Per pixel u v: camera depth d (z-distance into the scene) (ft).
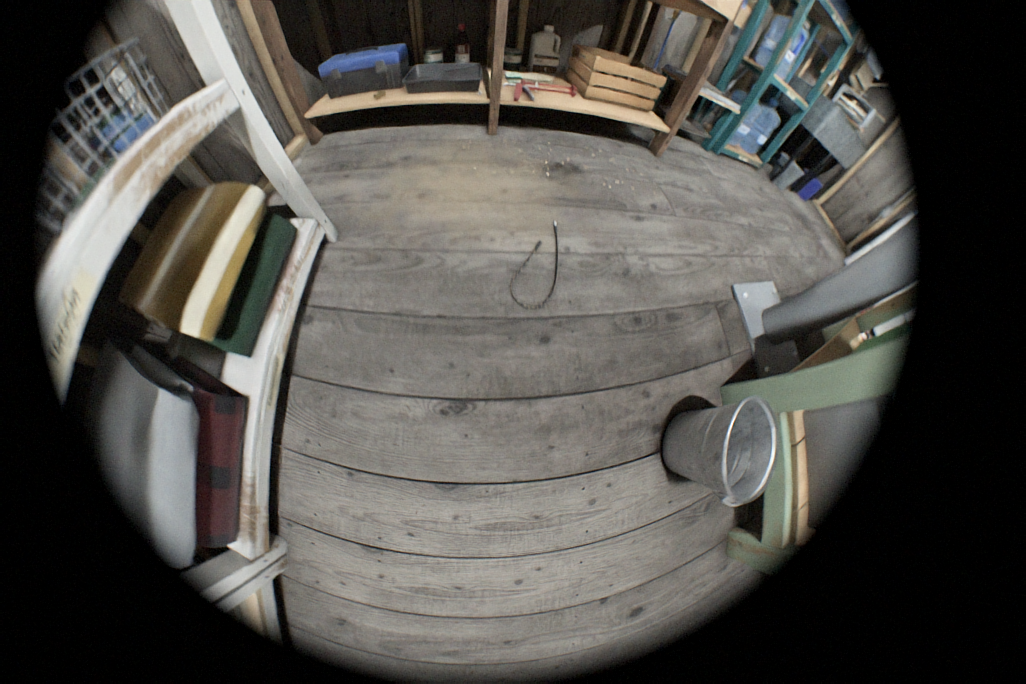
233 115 0.897
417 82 2.677
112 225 0.285
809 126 2.026
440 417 1.384
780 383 0.775
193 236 0.909
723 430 0.739
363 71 2.661
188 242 0.889
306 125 2.833
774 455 0.510
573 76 3.138
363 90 2.926
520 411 1.415
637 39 2.966
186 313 0.727
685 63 3.194
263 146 1.134
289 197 1.569
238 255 1.074
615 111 2.843
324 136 3.292
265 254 1.341
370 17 3.028
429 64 3.114
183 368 0.887
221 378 1.015
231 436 0.733
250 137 1.056
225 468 0.602
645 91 2.679
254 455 0.812
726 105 2.681
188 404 0.552
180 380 0.667
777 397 0.760
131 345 0.620
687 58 3.091
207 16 0.420
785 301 1.365
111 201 0.273
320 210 1.863
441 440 1.296
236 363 1.098
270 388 1.128
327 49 3.167
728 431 0.691
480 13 3.123
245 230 1.142
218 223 1.013
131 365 0.421
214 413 0.710
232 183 1.177
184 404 0.532
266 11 1.399
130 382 0.378
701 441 0.847
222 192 1.118
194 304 0.777
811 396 0.496
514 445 1.283
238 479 0.645
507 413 1.409
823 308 0.851
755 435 0.721
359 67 2.583
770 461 0.505
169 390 0.538
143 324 0.900
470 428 1.349
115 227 0.299
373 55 2.496
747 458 0.674
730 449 0.847
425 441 1.286
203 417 0.649
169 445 0.367
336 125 3.480
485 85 3.033
